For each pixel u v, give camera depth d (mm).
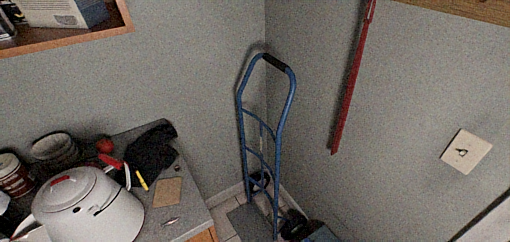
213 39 1081
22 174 826
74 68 864
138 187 862
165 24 942
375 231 1031
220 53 1138
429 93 624
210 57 1122
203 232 855
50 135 906
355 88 833
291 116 1288
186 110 1215
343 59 831
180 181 872
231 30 1102
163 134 1025
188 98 1182
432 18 556
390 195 877
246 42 1179
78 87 904
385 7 640
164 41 975
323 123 1066
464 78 545
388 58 686
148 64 992
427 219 776
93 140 1048
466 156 598
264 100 1474
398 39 642
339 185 1137
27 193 850
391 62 683
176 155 958
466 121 574
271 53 1226
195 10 972
